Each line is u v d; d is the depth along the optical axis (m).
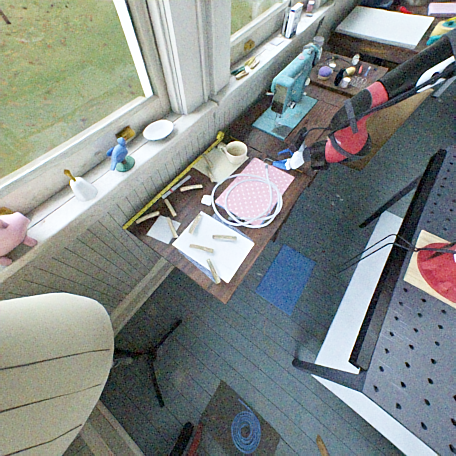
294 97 1.134
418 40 1.418
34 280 0.680
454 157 0.988
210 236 0.773
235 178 0.905
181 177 0.905
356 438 1.092
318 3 1.256
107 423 1.073
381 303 0.688
